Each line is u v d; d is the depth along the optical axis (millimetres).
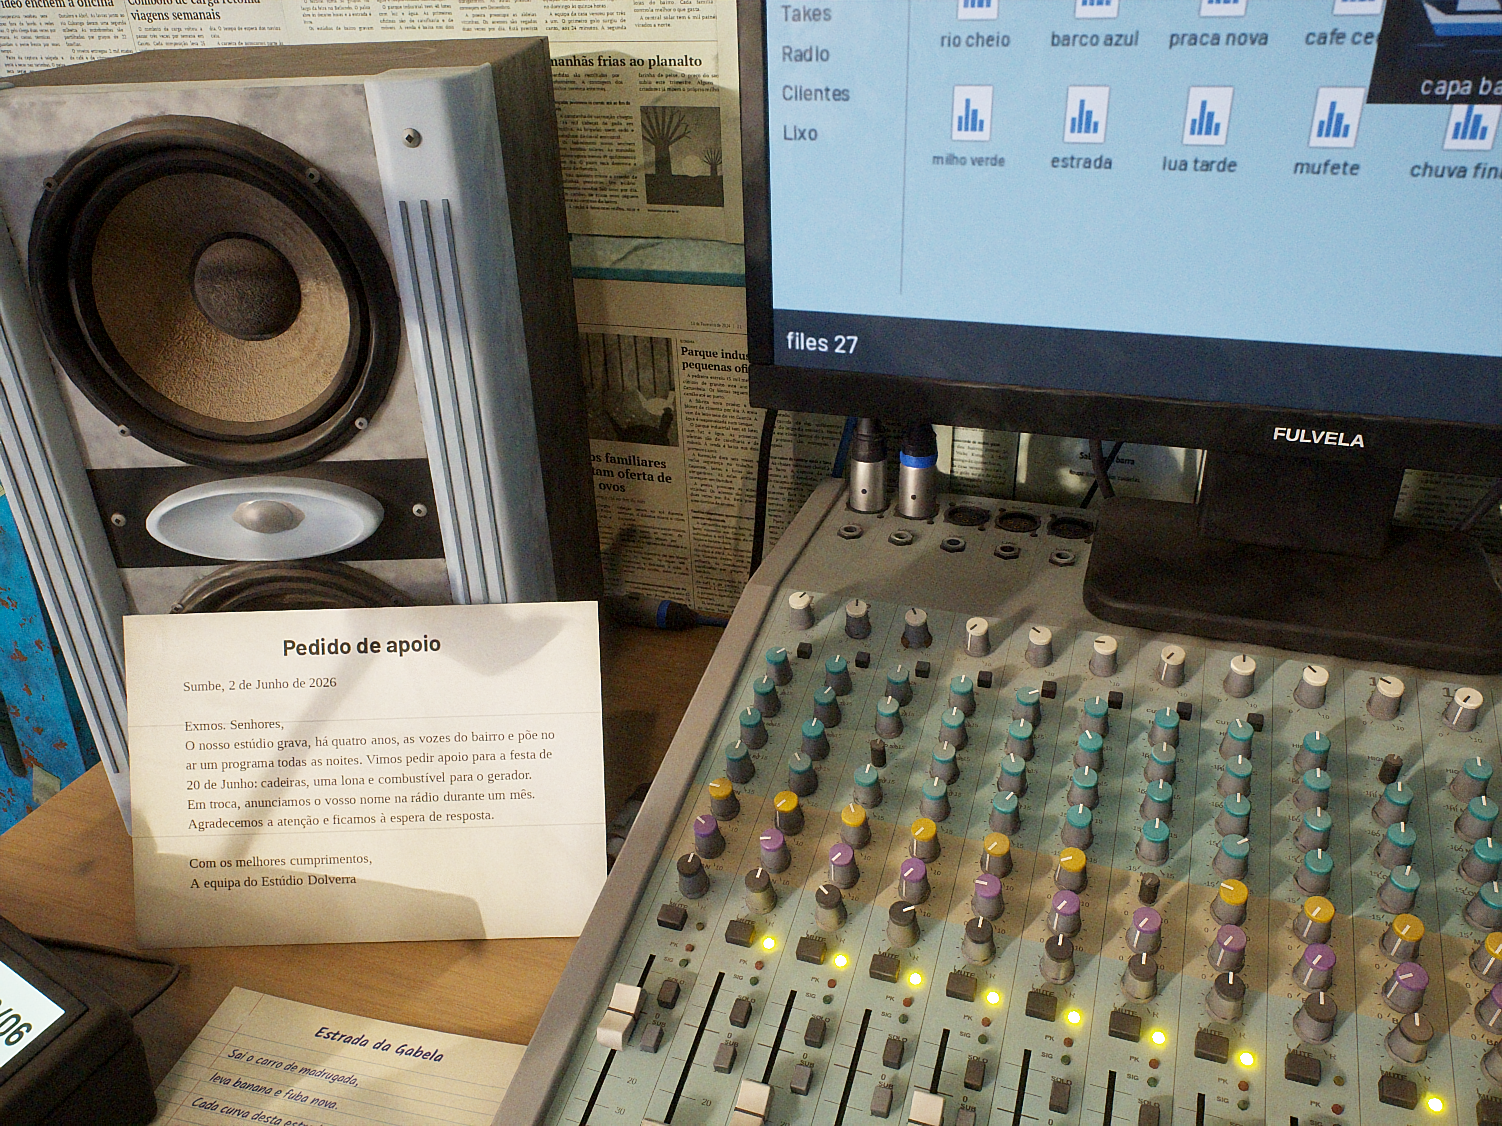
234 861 521
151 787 521
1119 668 489
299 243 474
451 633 520
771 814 456
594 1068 389
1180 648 473
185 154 440
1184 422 500
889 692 485
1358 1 416
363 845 521
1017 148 475
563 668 519
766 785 466
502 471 494
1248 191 455
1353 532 523
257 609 545
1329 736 452
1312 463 515
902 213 503
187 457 490
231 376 500
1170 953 395
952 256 504
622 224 712
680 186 690
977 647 498
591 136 693
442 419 480
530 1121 373
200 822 521
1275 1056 366
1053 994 389
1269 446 493
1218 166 454
